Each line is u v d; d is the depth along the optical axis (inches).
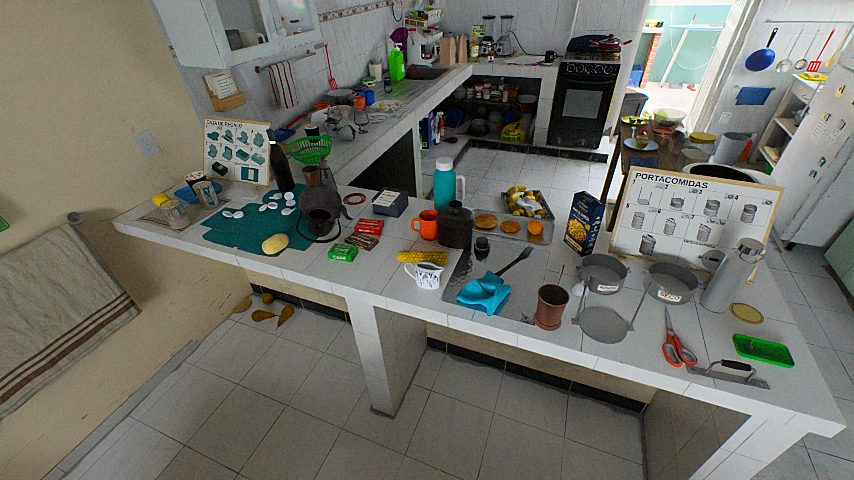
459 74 135.24
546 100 145.92
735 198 44.71
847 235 90.05
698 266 47.01
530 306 44.14
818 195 92.73
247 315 92.14
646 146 85.33
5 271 49.56
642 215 48.77
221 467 64.18
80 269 57.08
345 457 64.70
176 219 59.15
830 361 75.92
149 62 64.41
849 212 92.34
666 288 42.52
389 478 61.80
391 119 98.67
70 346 57.89
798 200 97.38
